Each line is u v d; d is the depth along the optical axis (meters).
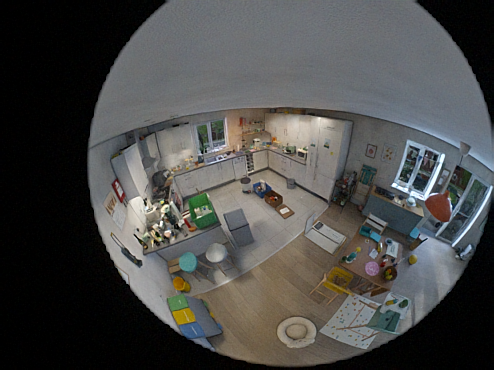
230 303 0.802
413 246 1.317
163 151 2.058
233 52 0.120
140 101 0.135
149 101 0.182
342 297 0.975
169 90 0.188
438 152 1.302
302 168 3.463
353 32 0.065
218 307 0.663
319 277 1.386
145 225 0.799
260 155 4.341
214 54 0.110
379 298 0.735
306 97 0.774
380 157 2.333
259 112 4.309
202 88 0.294
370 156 2.502
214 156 3.564
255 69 0.216
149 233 0.739
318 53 0.135
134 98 0.095
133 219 0.556
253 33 0.081
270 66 0.204
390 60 0.090
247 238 1.869
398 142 1.929
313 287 1.221
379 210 2.201
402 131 1.798
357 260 1.066
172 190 1.874
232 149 4.029
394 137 1.973
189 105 0.632
